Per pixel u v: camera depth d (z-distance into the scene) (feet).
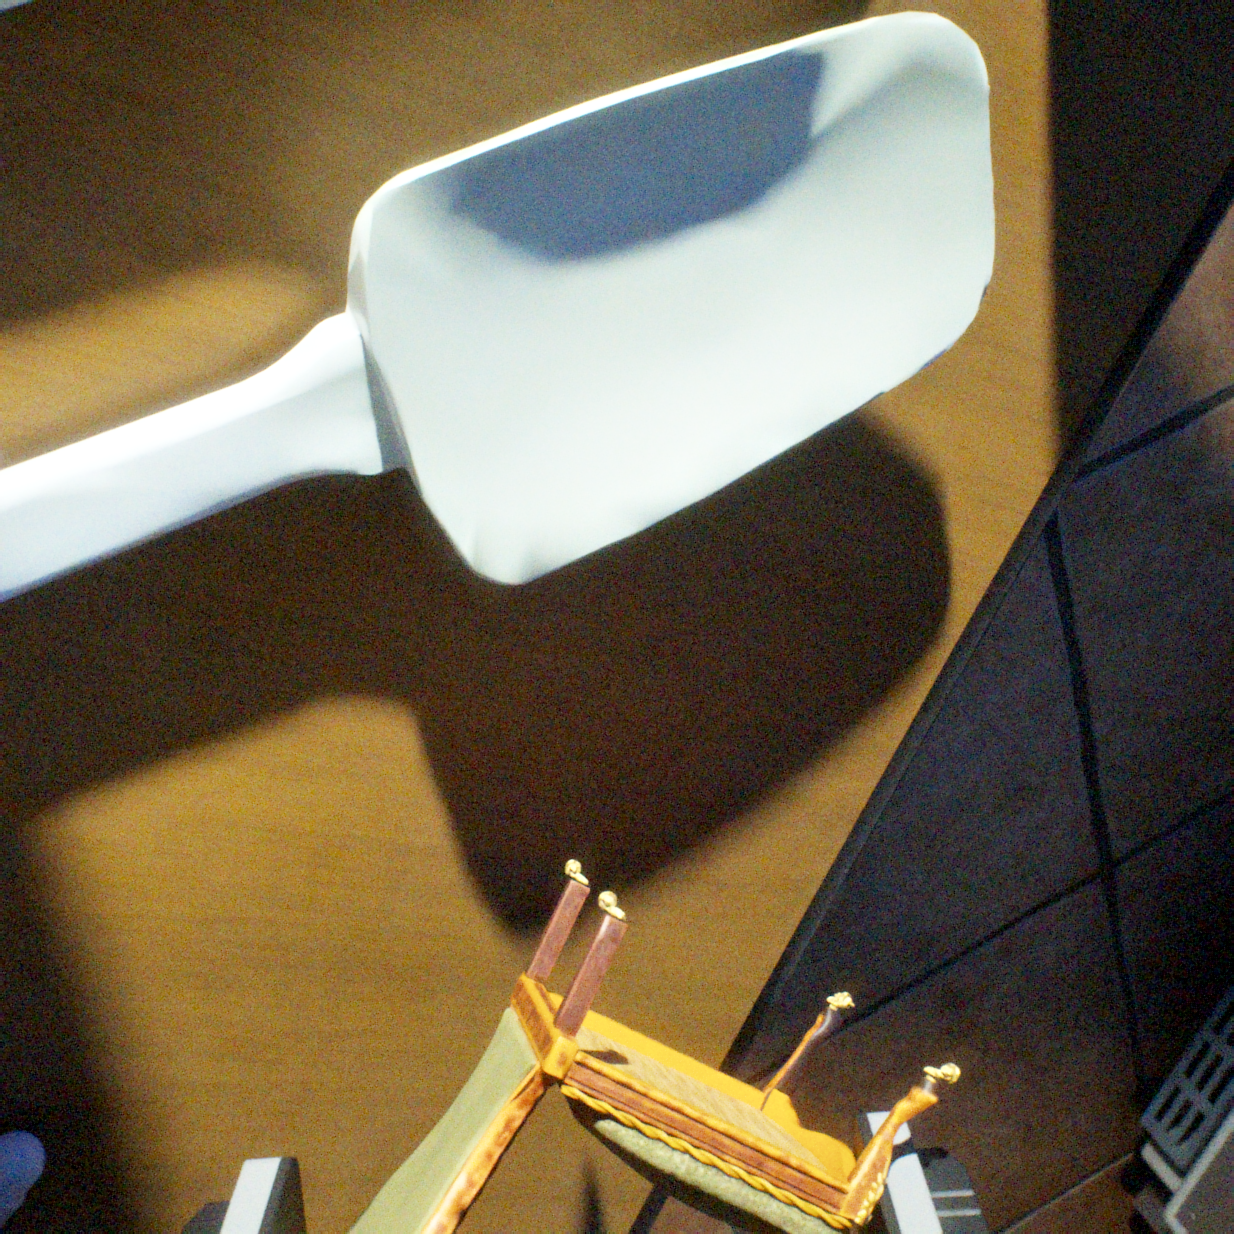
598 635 0.875
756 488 0.870
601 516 0.765
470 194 0.663
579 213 0.697
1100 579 4.601
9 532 0.684
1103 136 0.851
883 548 0.928
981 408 0.907
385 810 0.873
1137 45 0.833
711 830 0.982
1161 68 0.845
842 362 0.789
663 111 0.683
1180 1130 5.652
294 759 0.834
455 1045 0.981
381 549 0.795
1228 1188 5.365
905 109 0.736
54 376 0.691
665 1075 0.833
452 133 0.709
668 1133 0.724
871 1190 0.729
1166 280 0.917
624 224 0.712
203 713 0.799
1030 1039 5.561
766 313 0.766
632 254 0.722
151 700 0.784
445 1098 0.999
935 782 4.736
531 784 0.906
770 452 0.787
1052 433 0.938
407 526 0.794
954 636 0.986
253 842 0.848
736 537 0.881
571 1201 1.096
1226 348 4.362
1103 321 0.912
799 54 0.694
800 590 0.918
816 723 0.974
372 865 0.888
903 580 0.946
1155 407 4.362
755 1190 0.722
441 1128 0.805
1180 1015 5.862
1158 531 4.601
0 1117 0.868
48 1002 0.845
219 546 0.759
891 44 0.712
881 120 0.735
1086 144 0.849
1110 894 5.356
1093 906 5.340
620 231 0.713
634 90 0.669
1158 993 5.738
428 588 0.816
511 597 0.840
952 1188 0.757
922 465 0.910
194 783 0.816
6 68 0.628
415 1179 0.782
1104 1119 5.994
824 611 0.933
